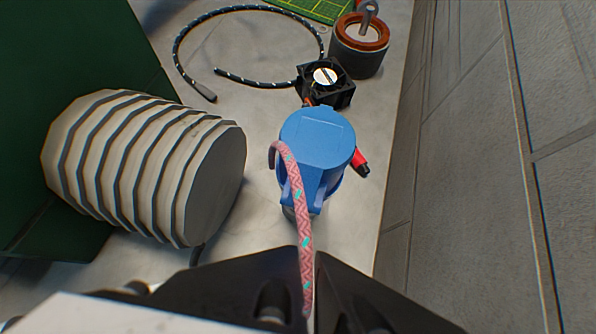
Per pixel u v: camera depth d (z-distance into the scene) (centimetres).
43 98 15.4
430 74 50.4
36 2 13.6
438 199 32.3
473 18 38.9
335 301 6.0
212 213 20.6
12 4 12.7
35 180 16.4
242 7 43.2
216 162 18.1
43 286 22.4
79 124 16.2
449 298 24.5
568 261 15.2
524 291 17.3
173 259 24.2
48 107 15.8
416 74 60.2
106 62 18.6
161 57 36.8
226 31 40.7
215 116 20.1
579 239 15.0
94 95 18.1
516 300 17.7
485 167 25.3
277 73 37.1
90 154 15.9
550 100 20.1
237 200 27.4
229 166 21.1
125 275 23.2
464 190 27.6
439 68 46.5
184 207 15.4
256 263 7.2
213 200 19.9
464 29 40.9
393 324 5.2
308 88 31.4
